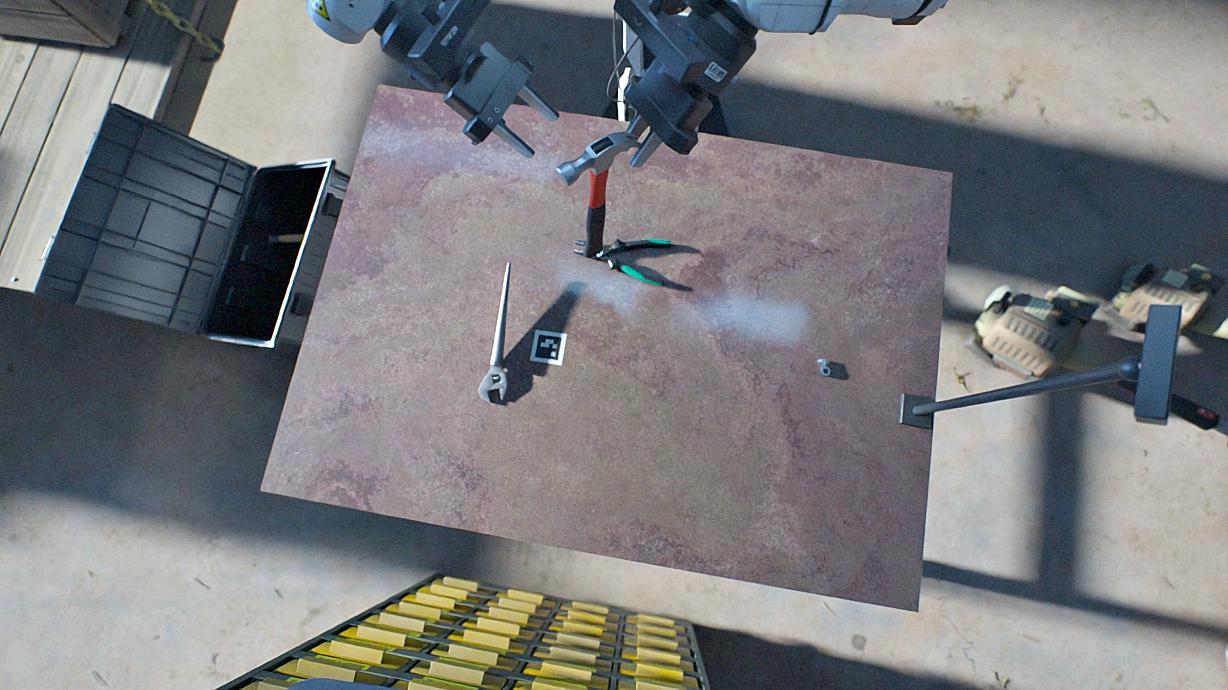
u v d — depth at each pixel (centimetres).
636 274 122.0
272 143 214.3
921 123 213.9
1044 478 188.8
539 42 221.6
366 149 130.1
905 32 221.3
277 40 222.8
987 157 211.0
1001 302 176.5
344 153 213.3
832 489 115.0
